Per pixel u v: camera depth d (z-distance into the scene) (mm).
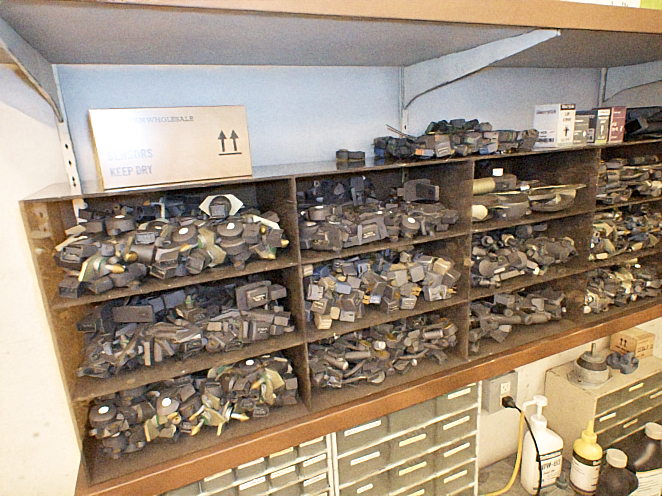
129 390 623
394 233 735
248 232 620
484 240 891
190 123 582
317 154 871
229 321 659
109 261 550
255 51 641
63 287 542
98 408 615
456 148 763
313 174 877
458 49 722
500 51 661
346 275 744
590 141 919
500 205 829
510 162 1087
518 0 503
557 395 1300
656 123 1045
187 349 627
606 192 932
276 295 681
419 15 455
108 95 702
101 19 432
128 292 724
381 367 777
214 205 611
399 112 925
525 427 1350
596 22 560
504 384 1190
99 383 683
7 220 682
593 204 1235
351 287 709
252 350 799
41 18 417
